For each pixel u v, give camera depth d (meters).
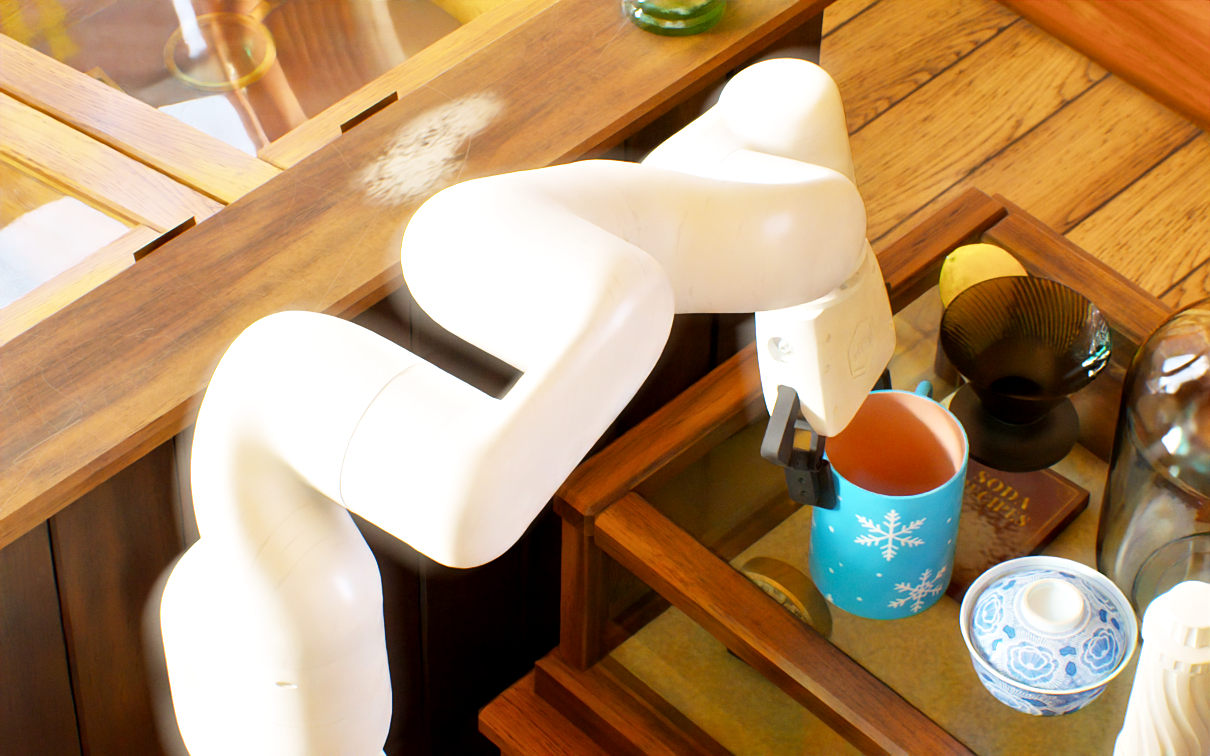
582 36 2.308
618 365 1.730
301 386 1.714
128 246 2.202
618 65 2.289
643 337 1.743
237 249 2.161
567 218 1.761
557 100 2.263
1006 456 2.345
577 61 2.291
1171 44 3.857
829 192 1.945
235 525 1.725
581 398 1.714
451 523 1.680
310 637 1.749
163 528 2.151
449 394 1.704
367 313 2.186
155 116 2.329
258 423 1.722
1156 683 2.076
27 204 2.440
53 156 2.307
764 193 1.901
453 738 2.579
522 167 2.218
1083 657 2.146
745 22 2.321
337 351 1.721
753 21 2.322
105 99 2.357
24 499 2.013
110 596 2.149
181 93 2.650
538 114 2.254
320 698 1.785
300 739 1.808
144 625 2.194
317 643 1.752
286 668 1.764
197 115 2.633
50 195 2.404
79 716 2.201
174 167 2.272
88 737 2.217
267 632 1.747
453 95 2.265
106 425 2.055
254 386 1.722
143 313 2.120
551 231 1.748
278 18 2.714
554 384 1.699
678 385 2.536
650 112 2.267
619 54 2.296
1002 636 2.155
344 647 1.764
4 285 2.502
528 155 2.226
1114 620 2.170
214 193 2.242
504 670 2.580
